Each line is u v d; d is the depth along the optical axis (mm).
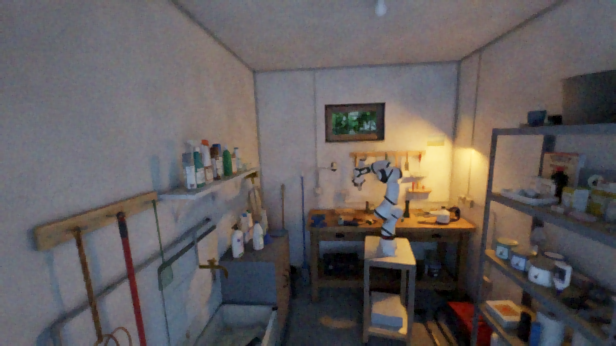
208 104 1701
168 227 1262
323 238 2459
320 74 2685
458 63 2559
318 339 2095
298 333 2165
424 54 2319
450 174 2764
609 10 1193
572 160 1329
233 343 1634
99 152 889
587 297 1104
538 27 1595
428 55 2352
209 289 1662
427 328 2180
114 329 940
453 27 1747
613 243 889
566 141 1418
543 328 1329
